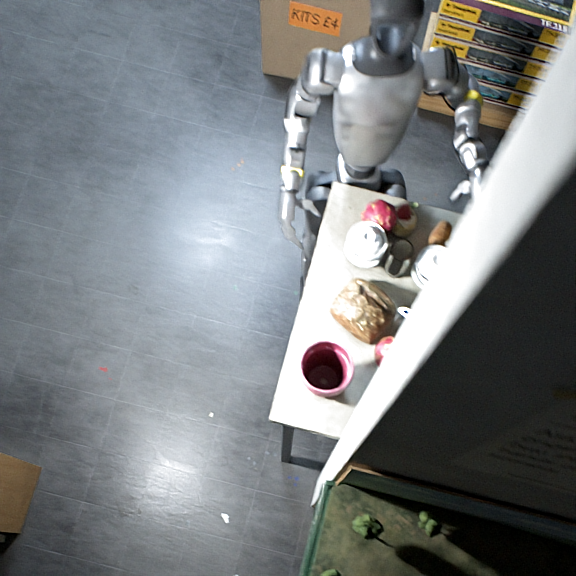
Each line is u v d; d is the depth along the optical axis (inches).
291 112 58.12
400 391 24.68
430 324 20.28
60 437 88.33
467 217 18.44
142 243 93.75
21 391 89.17
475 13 81.26
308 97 55.03
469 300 15.76
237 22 100.80
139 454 88.44
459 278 17.16
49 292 91.81
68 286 92.10
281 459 87.23
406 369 23.35
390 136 56.27
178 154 96.45
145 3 100.61
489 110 95.27
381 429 31.77
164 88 98.23
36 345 90.39
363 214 59.15
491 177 16.29
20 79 97.35
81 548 85.92
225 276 93.48
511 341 17.52
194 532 86.98
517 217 12.45
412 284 60.77
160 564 86.05
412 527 50.85
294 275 94.01
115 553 86.02
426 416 27.28
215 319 92.29
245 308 92.78
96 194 94.73
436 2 103.14
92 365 90.28
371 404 34.18
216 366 91.10
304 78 52.25
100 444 88.43
